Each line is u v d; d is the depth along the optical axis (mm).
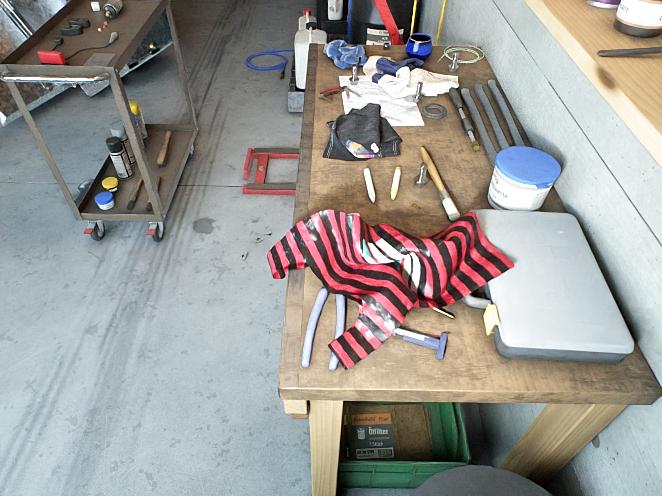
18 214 2236
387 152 1147
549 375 740
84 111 2908
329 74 1459
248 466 1448
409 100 1352
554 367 750
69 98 3017
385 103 1337
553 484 1068
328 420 844
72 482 1408
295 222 978
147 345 1743
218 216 2251
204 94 3087
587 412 817
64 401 1586
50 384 1628
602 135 898
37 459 1453
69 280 1957
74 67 1538
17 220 2207
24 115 1662
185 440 1500
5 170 2475
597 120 915
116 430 1520
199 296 1909
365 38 2661
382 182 1080
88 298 1892
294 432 1524
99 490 1394
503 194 979
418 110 1312
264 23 3962
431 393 726
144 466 1443
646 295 768
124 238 2135
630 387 728
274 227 2204
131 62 2753
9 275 1970
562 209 1024
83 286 1935
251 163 2497
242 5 4250
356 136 1163
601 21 667
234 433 1518
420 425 1521
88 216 2013
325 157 1144
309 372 736
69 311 1846
